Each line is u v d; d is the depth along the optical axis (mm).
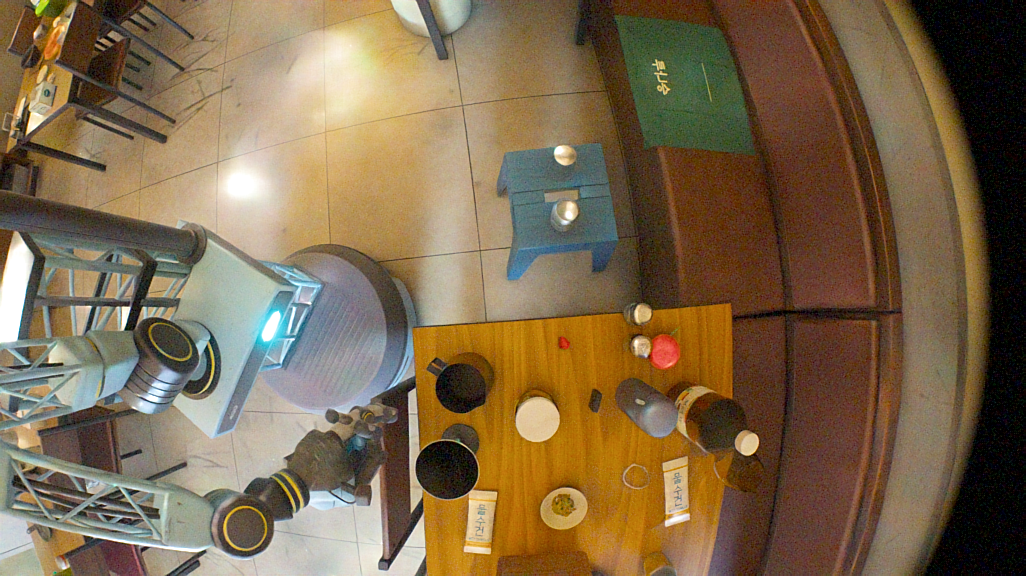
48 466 302
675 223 984
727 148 928
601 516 774
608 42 1269
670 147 983
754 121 899
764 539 843
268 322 774
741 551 866
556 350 816
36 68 1474
